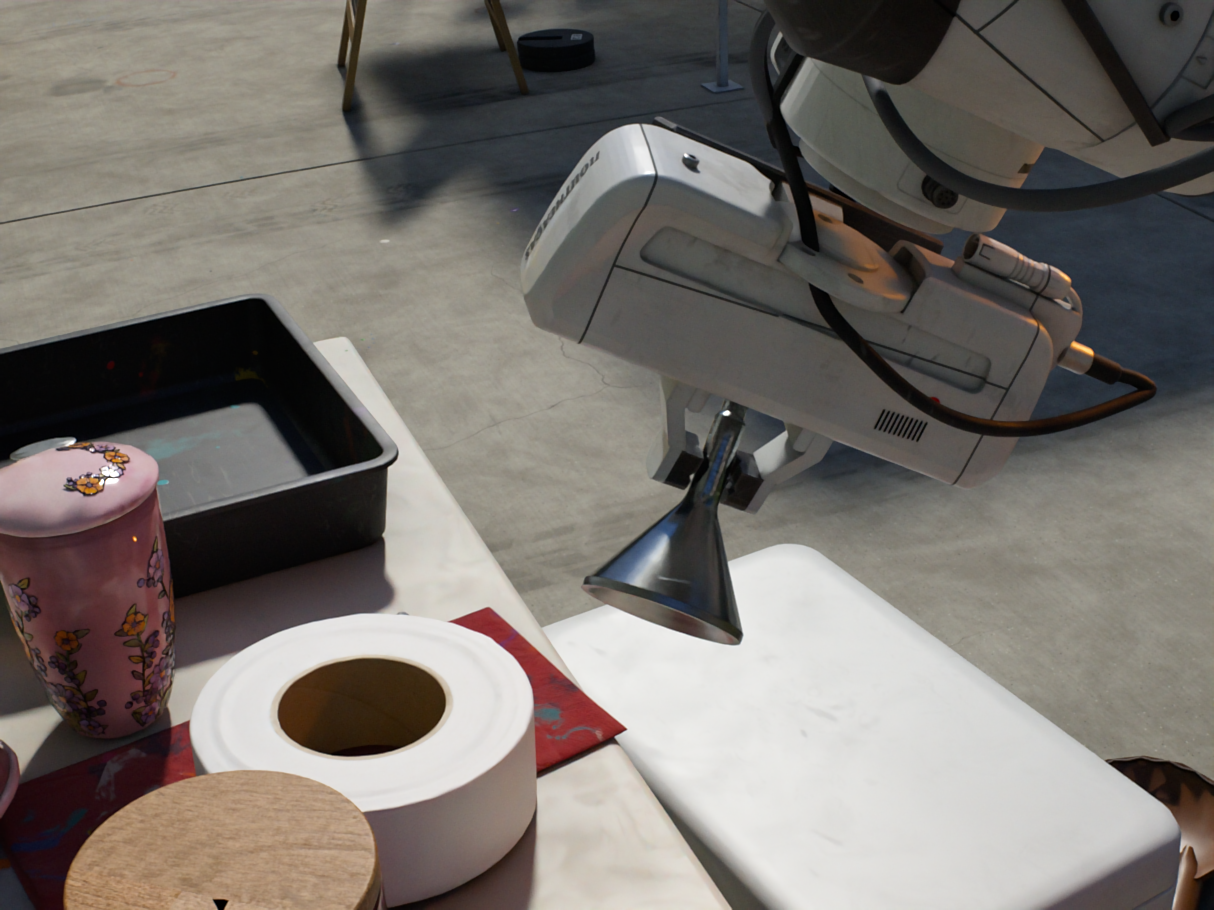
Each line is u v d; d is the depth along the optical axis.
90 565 0.768
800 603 1.573
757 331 0.597
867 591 1.588
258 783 0.604
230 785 0.604
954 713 1.411
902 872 1.239
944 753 1.363
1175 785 1.813
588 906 0.714
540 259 0.584
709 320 0.593
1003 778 1.331
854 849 1.265
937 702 1.426
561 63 4.730
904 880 1.231
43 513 0.758
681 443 0.629
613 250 0.573
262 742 0.727
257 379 1.198
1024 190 0.398
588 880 0.729
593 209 0.561
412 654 0.791
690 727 1.411
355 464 0.957
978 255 0.605
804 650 1.504
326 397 1.070
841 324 0.585
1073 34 0.421
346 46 4.881
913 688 1.446
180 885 0.556
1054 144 0.469
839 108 0.549
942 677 1.458
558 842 0.752
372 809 0.686
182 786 0.604
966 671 1.464
